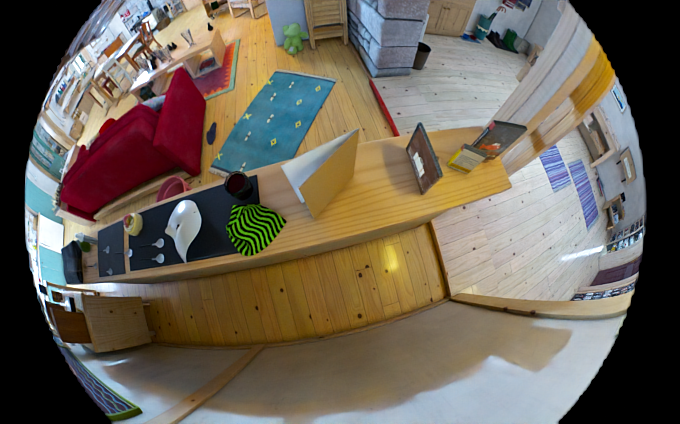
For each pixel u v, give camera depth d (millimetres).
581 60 125
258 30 2289
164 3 2624
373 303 1343
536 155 746
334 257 1436
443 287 1350
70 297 513
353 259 1429
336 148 390
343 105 1783
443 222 1420
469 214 1429
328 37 1966
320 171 360
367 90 1835
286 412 448
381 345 910
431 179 470
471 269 1317
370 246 1450
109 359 525
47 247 878
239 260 511
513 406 183
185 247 473
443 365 532
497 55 2077
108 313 789
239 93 1886
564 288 1173
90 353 426
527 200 1444
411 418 323
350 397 505
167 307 1321
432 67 1878
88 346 452
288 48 2083
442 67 1886
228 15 2628
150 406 292
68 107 1420
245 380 700
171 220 508
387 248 1443
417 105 1709
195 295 1360
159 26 2863
